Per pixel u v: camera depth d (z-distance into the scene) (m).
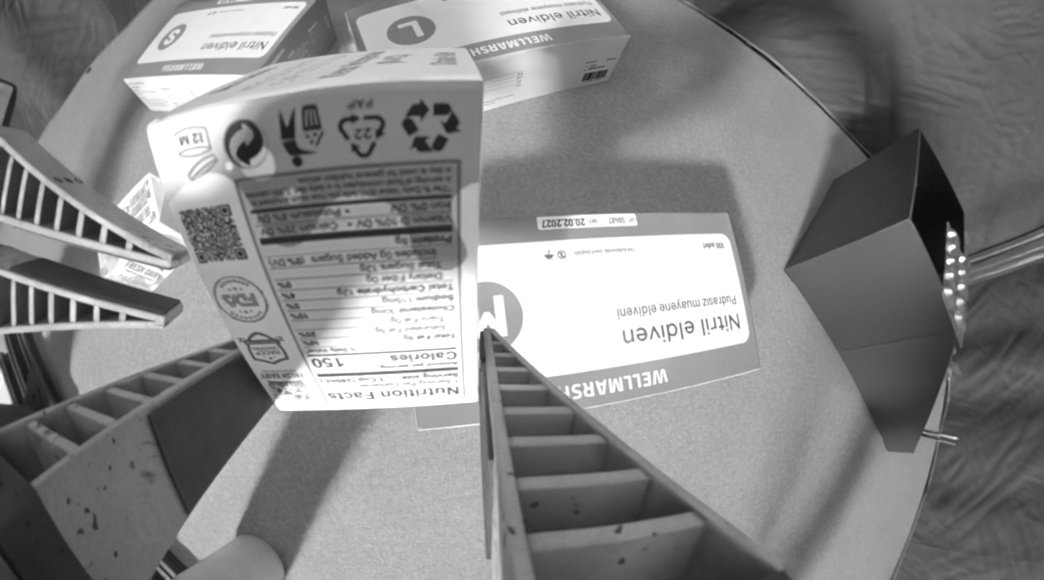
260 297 0.064
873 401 0.312
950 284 0.186
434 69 0.052
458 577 0.233
